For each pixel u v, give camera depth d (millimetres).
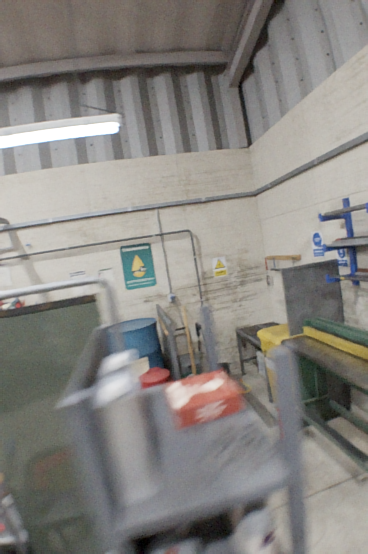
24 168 3784
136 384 604
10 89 3673
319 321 2716
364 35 2092
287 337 2771
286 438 466
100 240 3918
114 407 459
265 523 531
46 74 3517
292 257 3525
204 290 4238
